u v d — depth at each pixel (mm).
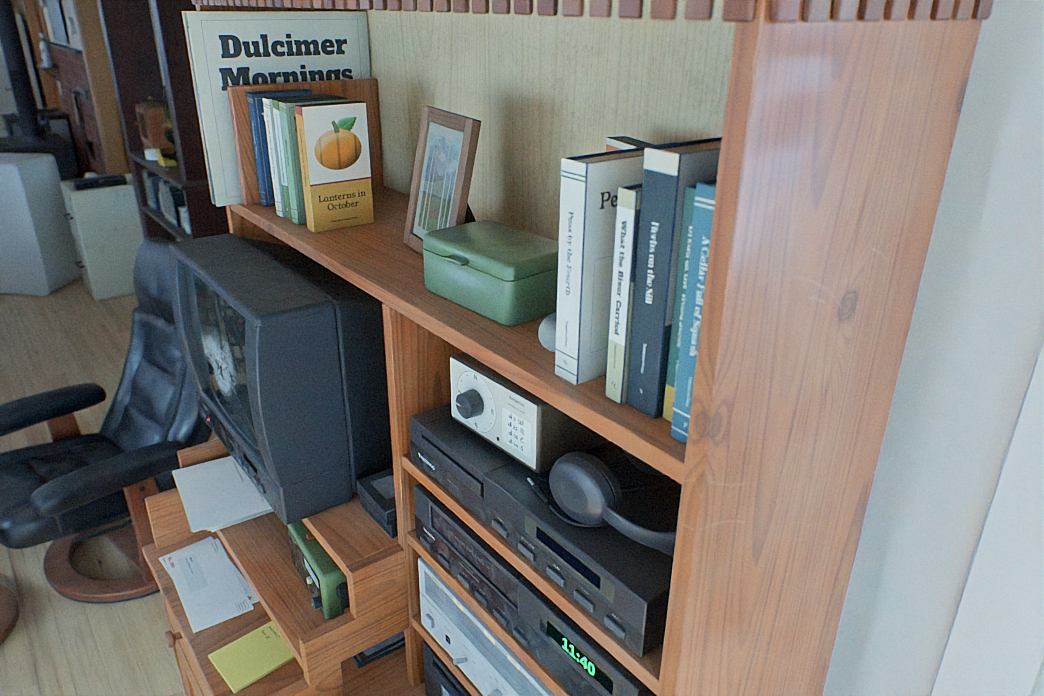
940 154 653
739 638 732
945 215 796
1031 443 768
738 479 628
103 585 2546
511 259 844
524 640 898
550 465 881
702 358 564
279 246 1394
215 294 1173
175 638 1474
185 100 3881
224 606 1400
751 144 493
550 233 1130
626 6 531
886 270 664
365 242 1157
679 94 879
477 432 948
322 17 1349
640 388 679
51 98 8058
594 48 968
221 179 1336
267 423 1081
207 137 1300
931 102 614
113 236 5008
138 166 4831
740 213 510
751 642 752
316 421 1129
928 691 949
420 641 1211
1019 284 756
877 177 602
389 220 1273
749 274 540
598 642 776
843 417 709
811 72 506
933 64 597
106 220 4952
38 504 2146
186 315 1344
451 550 1006
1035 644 813
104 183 4891
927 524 896
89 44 5838
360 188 1223
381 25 1371
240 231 1431
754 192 512
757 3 459
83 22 5769
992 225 762
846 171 572
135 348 2751
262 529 1369
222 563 1505
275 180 1266
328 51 1375
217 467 1508
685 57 860
